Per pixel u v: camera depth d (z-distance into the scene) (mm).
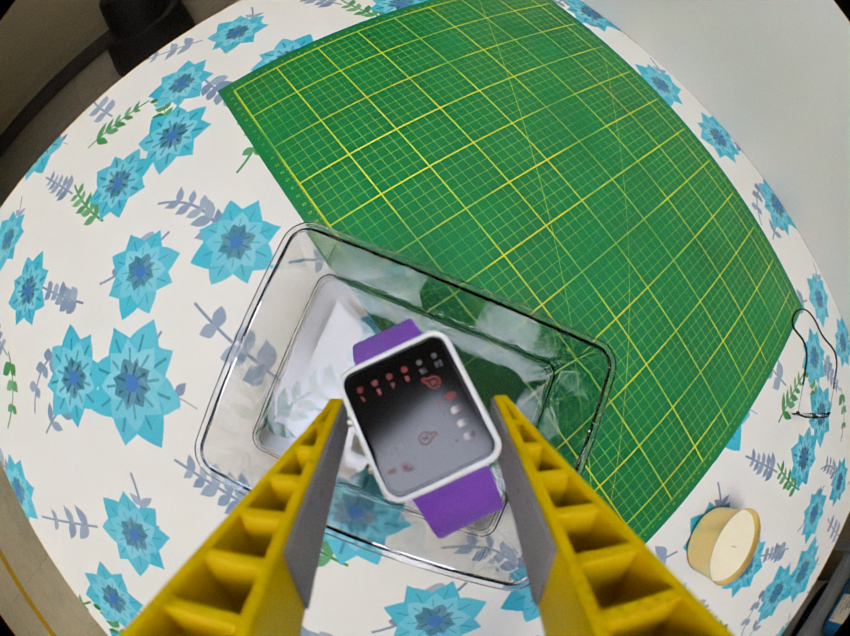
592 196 337
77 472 241
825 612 424
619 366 306
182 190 304
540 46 378
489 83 354
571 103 361
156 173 305
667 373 309
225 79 333
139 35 964
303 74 338
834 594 439
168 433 262
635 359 308
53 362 257
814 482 306
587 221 330
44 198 287
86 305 273
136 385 266
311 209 308
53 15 733
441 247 311
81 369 261
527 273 314
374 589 254
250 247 299
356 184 316
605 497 282
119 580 224
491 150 335
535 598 63
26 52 749
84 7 854
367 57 349
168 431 262
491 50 367
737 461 301
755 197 376
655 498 285
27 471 228
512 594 261
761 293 342
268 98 328
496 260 313
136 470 251
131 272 284
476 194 324
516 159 336
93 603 210
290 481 78
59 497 231
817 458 313
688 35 336
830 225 319
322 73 339
